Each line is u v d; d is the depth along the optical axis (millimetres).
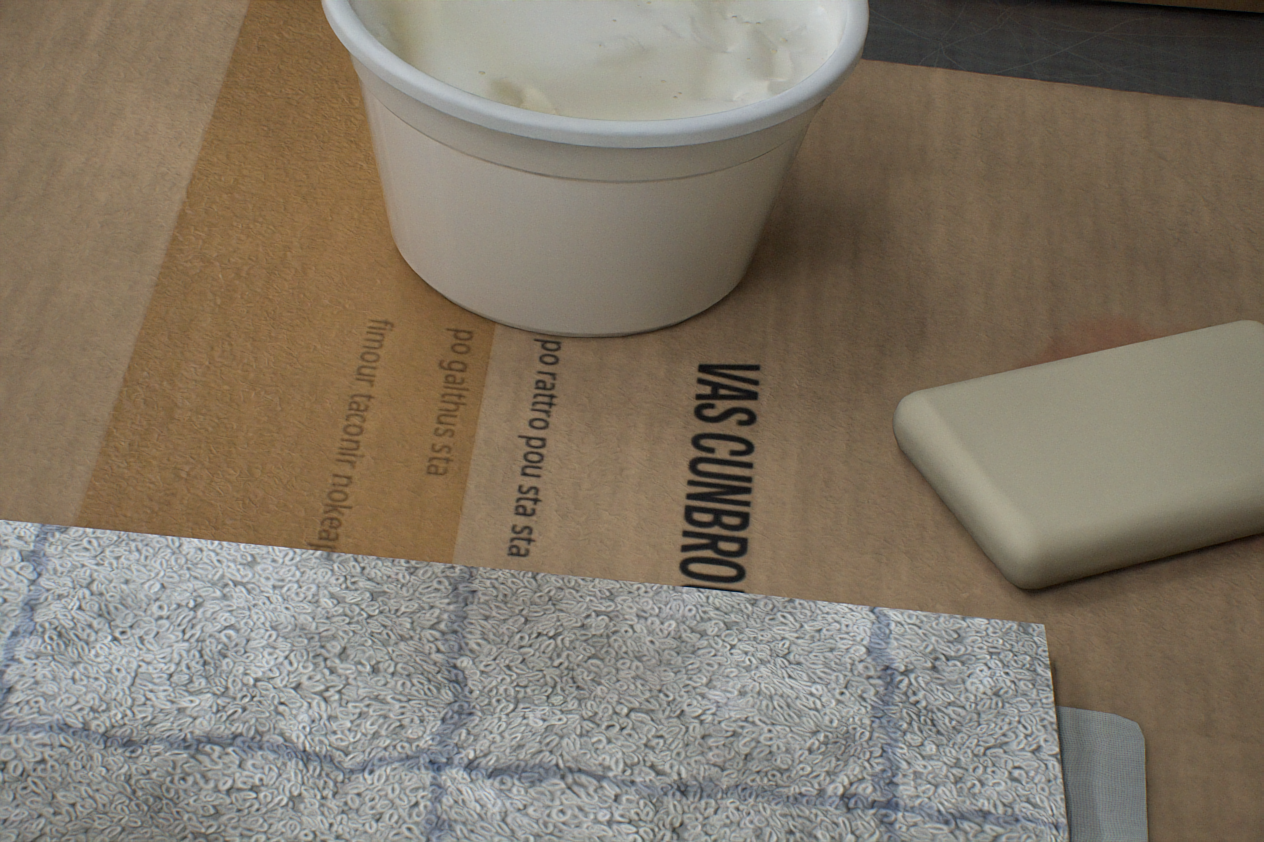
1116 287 465
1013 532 405
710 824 363
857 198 477
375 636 383
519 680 379
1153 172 490
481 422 426
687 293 441
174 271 447
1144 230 478
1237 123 504
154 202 459
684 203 425
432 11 438
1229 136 501
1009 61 523
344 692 375
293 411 424
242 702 372
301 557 393
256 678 375
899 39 525
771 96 429
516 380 434
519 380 434
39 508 404
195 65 489
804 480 423
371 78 426
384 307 444
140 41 493
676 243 431
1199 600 411
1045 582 406
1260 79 526
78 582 386
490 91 424
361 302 445
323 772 364
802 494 420
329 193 465
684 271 437
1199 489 414
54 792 358
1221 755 388
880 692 383
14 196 457
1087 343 453
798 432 431
